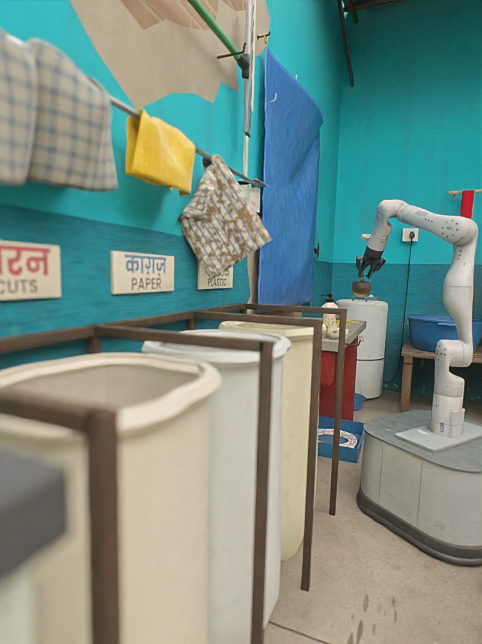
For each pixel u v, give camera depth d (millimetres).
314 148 2307
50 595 444
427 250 2909
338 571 1196
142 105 945
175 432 523
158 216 1034
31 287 698
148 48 951
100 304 865
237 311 1536
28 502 189
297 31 1967
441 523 1244
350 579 1165
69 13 740
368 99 2960
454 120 2765
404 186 2925
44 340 703
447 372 1390
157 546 496
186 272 1178
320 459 1921
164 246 1067
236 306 1450
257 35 1523
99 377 732
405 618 1037
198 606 601
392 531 1387
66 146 631
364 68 2950
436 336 2473
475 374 2870
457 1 2691
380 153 2965
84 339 830
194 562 584
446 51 2743
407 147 2893
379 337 2761
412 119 2863
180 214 1098
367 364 2757
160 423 465
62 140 627
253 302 1681
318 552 1276
